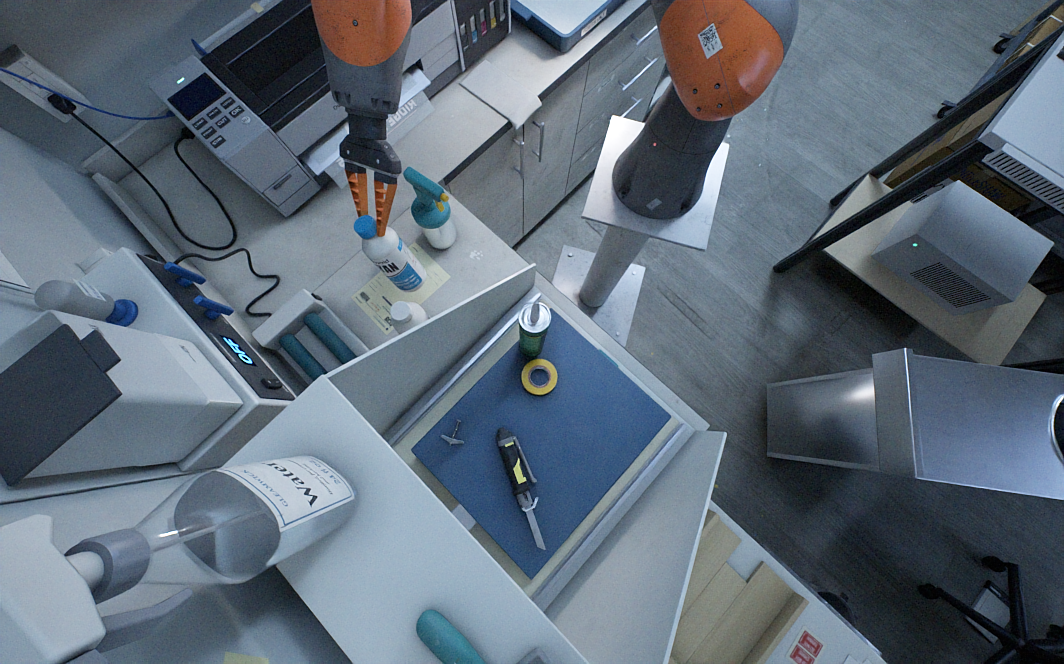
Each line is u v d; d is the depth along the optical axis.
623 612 0.535
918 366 0.962
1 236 0.537
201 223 0.961
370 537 0.401
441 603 0.386
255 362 0.546
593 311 1.824
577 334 0.779
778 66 0.582
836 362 1.770
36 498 0.318
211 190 0.983
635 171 0.884
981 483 0.898
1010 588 1.476
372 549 0.398
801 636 0.778
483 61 1.067
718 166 0.978
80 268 0.625
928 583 1.543
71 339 0.325
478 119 1.025
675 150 0.772
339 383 0.481
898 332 1.799
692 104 0.617
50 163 0.851
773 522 1.616
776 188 1.980
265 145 0.779
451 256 0.934
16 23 0.731
